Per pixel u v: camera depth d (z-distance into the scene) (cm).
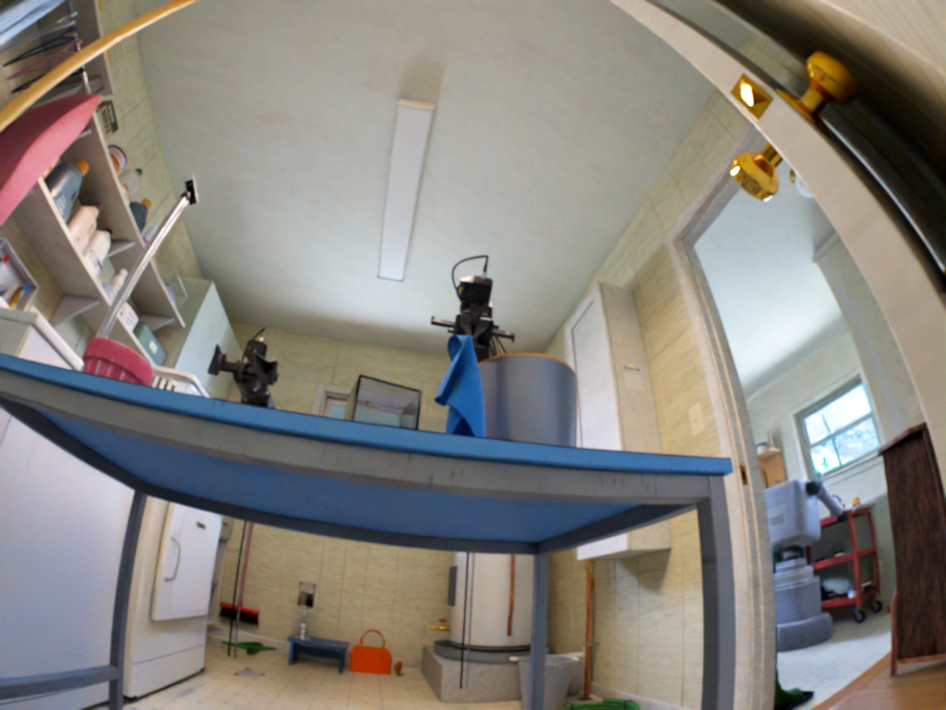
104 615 71.0
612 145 172.2
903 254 12.4
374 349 334.2
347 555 254.7
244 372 84.4
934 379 10.6
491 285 82.0
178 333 204.9
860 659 99.6
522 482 39.4
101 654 64.9
